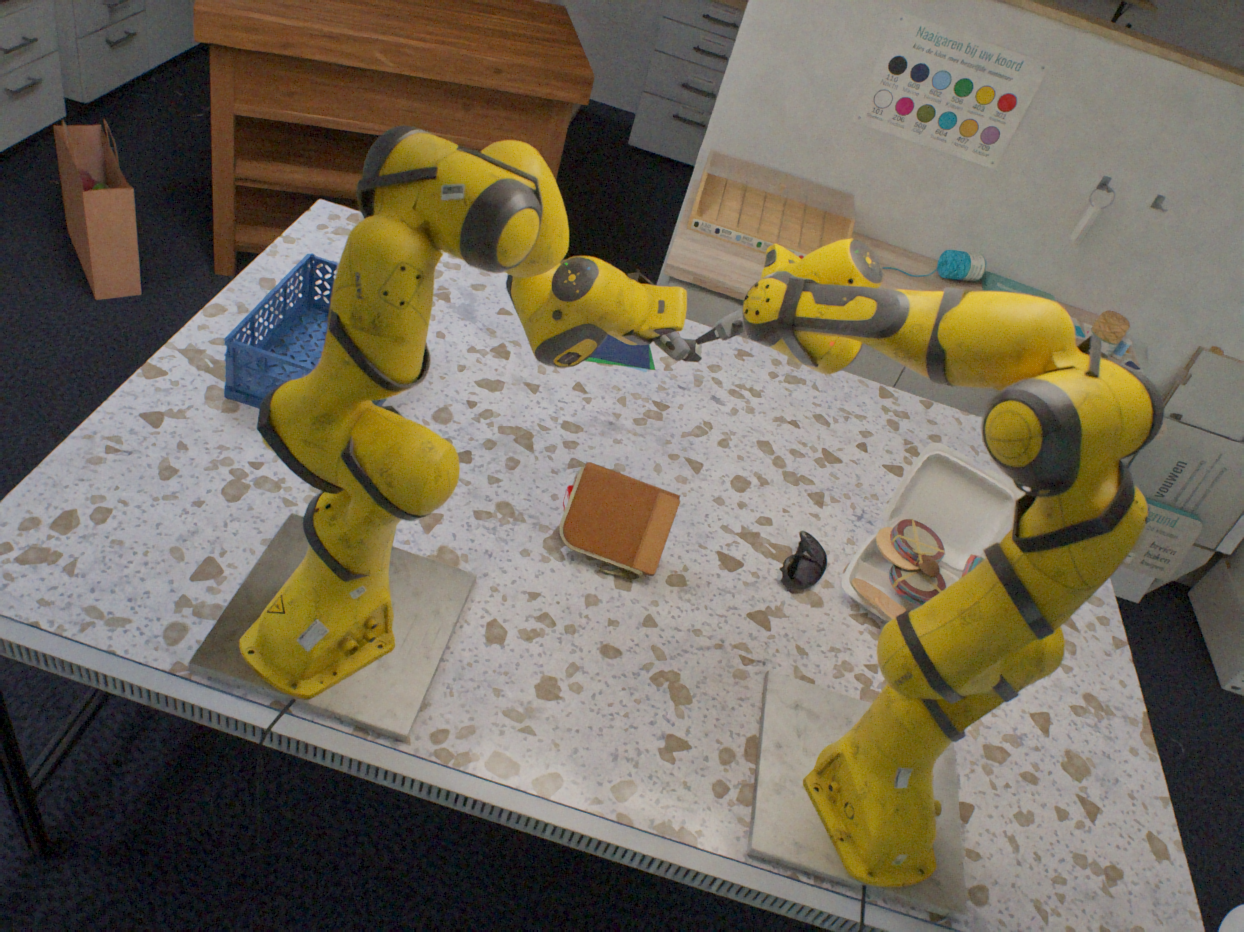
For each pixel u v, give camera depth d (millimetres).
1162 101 2436
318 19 2835
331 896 1913
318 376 1094
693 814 1317
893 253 2777
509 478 1721
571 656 1465
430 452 1134
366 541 1219
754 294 1259
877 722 1274
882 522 1888
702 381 2094
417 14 3064
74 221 3158
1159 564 3165
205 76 4436
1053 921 1326
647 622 1552
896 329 1108
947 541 1793
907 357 1121
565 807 1282
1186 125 2459
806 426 2066
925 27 2441
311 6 2899
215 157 3045
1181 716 2886
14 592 1309
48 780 1754
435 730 1316
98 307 3054
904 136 2622
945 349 1077
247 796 2020
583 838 1271
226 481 1553
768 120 2675
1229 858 2529
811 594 1691
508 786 1283
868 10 2448
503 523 1636
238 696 1283
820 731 1452
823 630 1634
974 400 2503
